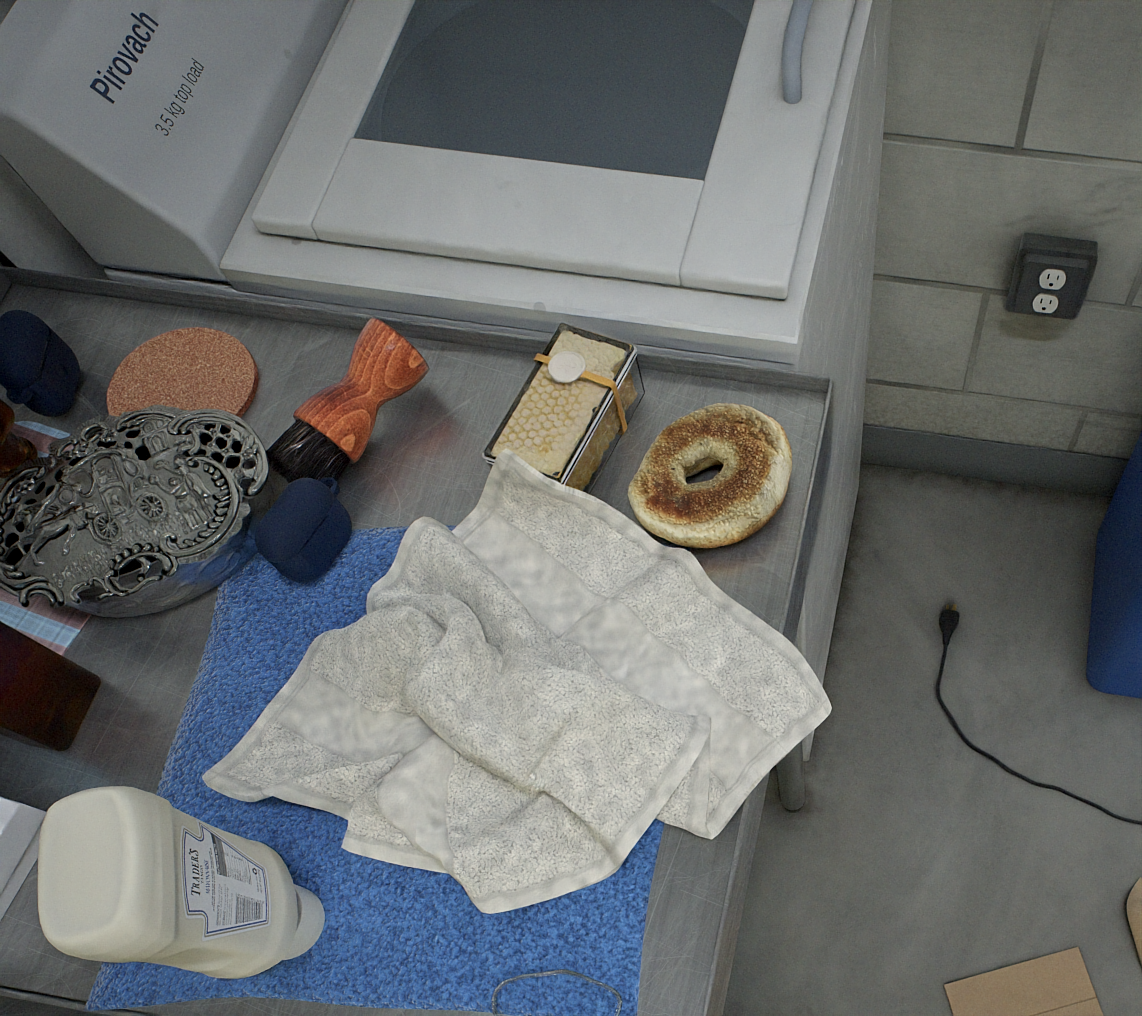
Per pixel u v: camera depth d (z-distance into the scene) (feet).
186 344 2.023
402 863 1.607
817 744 4.883
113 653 1.797
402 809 1.553
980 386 4.737
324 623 1.811
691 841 1.667
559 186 2.113
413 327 2.016
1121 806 4.760
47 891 1.156
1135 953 4.518
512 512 1.844
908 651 5.054
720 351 2.102
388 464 1.934
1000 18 3.131
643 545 1.838
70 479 1.720
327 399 1.814
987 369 4.620
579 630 1.724
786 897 4.620
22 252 2.168
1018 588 5.175
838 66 2.255
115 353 2.033
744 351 2.089
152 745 1.734
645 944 1.607
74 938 1.135
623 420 1.917
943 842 4.706
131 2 1.992
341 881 1.644
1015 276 3.964
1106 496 5.365
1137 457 4.488
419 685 1.553
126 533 1.687
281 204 2.101
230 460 1.913
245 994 1.580
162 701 1.763
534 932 1.611
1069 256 3.829
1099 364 4.470
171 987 1.584
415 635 1.659
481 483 1.917
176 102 2.041
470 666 1.604
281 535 1.693
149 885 1.181
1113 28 3.102
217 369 1.999
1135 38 3.120
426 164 2.138
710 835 1.644
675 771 1.618
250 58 2.168
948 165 3.651
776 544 1.865
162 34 2.032
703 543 1.805
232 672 1.776
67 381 1.951
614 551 1.837
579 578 1.814
